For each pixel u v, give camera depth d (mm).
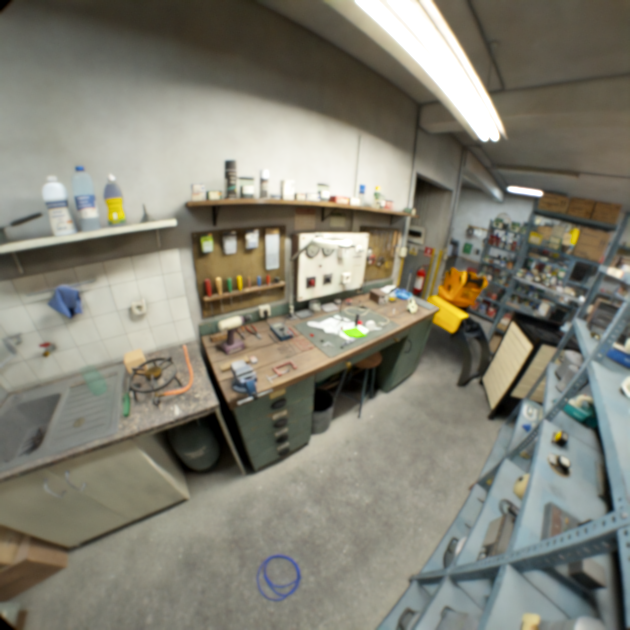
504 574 330
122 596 549
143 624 487
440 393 2150
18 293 584
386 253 2125
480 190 4712
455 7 558
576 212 1535
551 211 1733
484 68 885
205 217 1060
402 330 1622
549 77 760
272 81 892
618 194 1868
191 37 588
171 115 722
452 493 1198
